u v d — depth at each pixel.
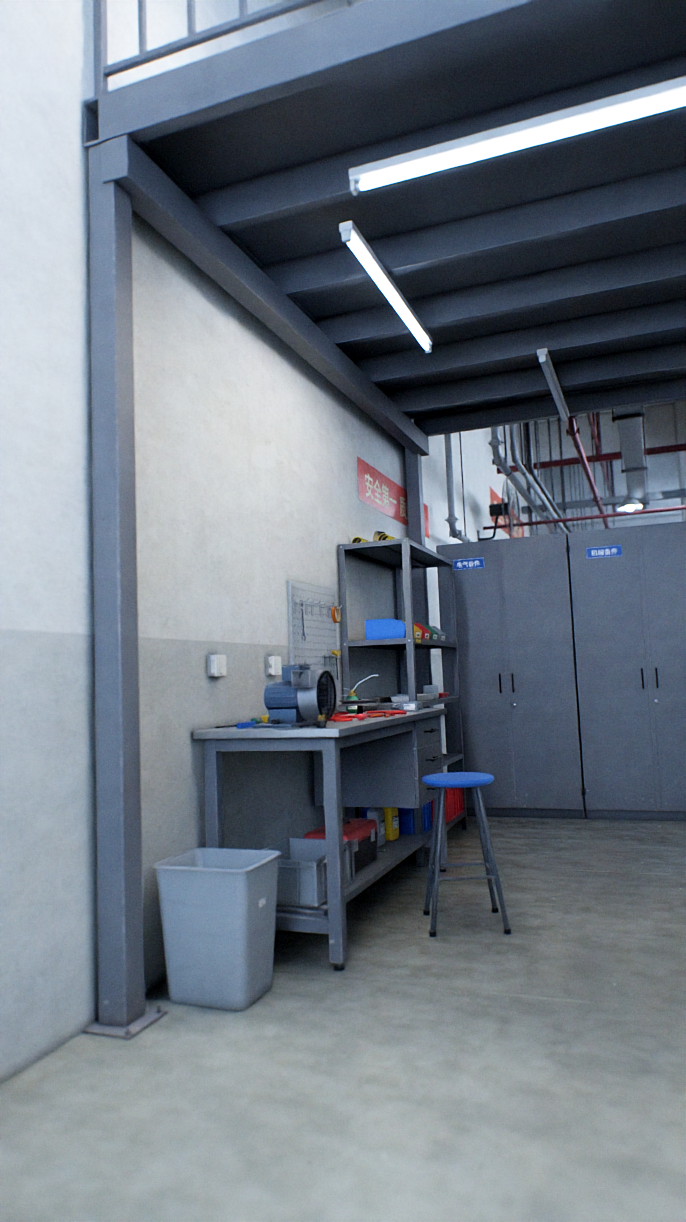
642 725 5.487
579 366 5.161
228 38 3.830
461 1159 1.723
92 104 2.737
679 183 3.211
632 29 2.519
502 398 5.851
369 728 3.195
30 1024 2.243
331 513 4.657
